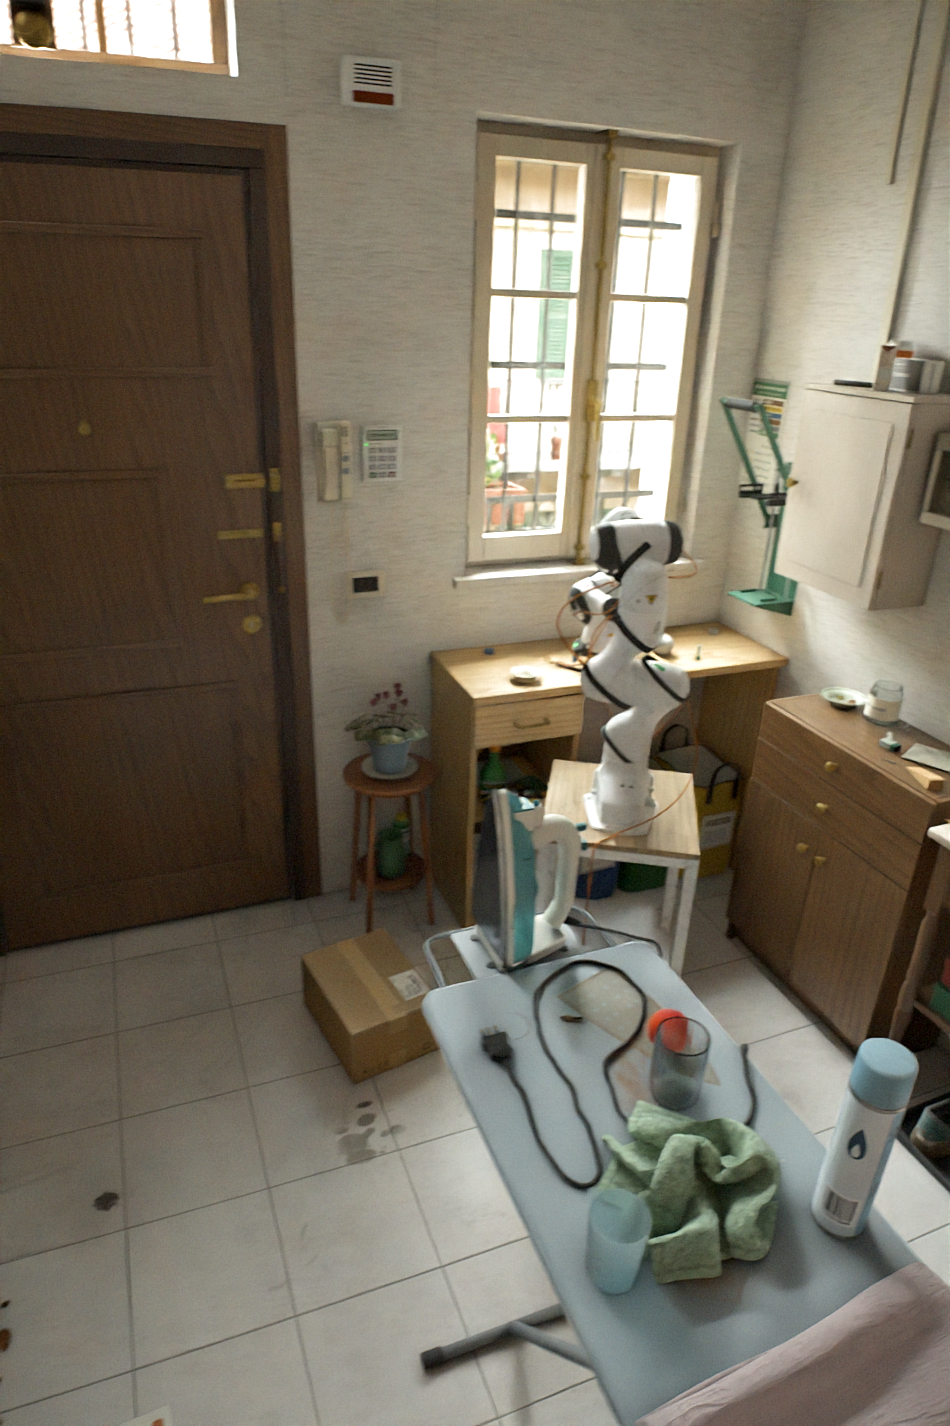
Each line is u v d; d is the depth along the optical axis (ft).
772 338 8.801
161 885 8.985
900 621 7.779
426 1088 7.367
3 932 8.566
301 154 6.893
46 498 7.192
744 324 8.857
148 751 8.370
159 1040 7.749
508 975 4.311
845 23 7.420
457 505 8.540
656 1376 2.674
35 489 7.136
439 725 9.102
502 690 8.186
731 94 7.889
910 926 7.012
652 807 7.363
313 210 7.084
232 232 6.906
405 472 8.227
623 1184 3.268
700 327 9.031
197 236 6.815
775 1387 2.553
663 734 10.425
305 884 9.594
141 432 7.252
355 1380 5.299
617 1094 3.668
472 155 7.338
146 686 8.115
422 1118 7.089
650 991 4.236
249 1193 6.434
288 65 6.621
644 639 6.651
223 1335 5.511
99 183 6.466
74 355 6.857
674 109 7.766
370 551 8.412
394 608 8.735
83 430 7.067
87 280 6.687
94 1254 5.959
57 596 7.526
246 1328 5.557
